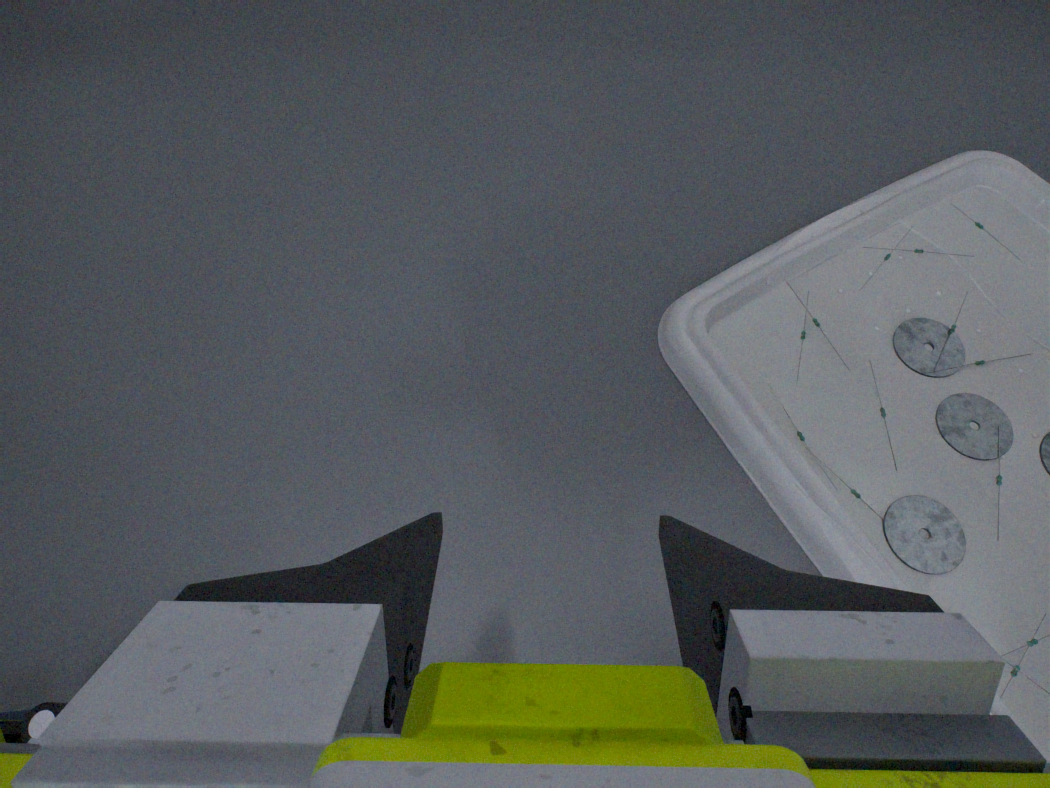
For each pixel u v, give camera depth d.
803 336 0.360
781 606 0.111
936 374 0.351
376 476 0.330
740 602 0.112
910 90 0.458
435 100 0.455
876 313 0.371
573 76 0.466
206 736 0.082
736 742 0.083
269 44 0.483
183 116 0.449
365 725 0.098
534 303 0.378
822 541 0.302
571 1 0.505
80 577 0.308
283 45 0.483
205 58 0.477
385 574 0.122
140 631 0.101
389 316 0.374
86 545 0.315
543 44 0.482
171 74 0.469
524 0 0.506
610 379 0.355
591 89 0.460
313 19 0.497
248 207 0.412
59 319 0.374
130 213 0.410
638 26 0.491
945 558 0.305
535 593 0.304
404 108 0.452
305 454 0.336
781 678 0.097
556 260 0.392
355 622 0.103
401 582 0.121
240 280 0.386
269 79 0.466
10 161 0.431
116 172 0.426
